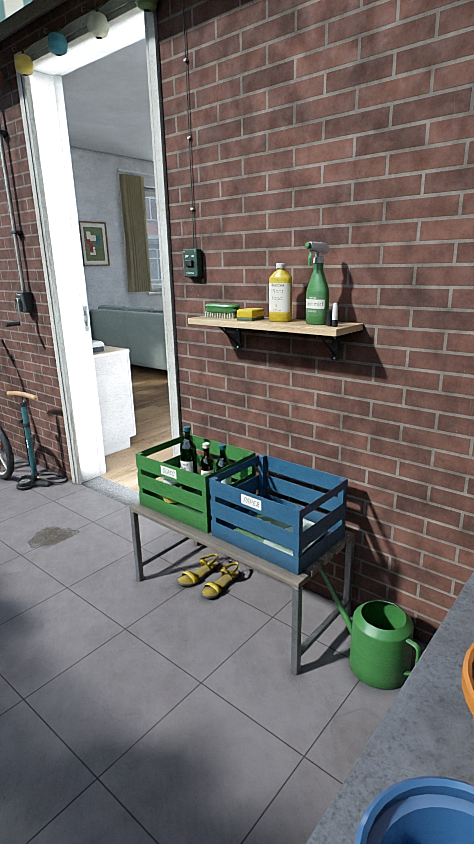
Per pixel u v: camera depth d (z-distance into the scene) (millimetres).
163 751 1388
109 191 6615
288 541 1554
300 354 1794
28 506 2824
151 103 1940
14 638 1822
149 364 5885
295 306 1757
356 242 1554
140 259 7050
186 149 1898
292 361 1824
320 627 1732
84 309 2917
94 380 3060
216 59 1716
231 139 1756
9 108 2580
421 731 451
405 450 1622
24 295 2862
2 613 1954
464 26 1238
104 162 6482
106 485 3062
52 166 2603
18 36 2384
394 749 435
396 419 1616
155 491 1955
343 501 1719
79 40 2138
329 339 1702
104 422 3491
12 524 2630
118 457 3520
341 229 1576
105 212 6625
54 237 2681
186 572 2122
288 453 1946
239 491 1647
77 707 1532
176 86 1854
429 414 1540
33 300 2908
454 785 307
